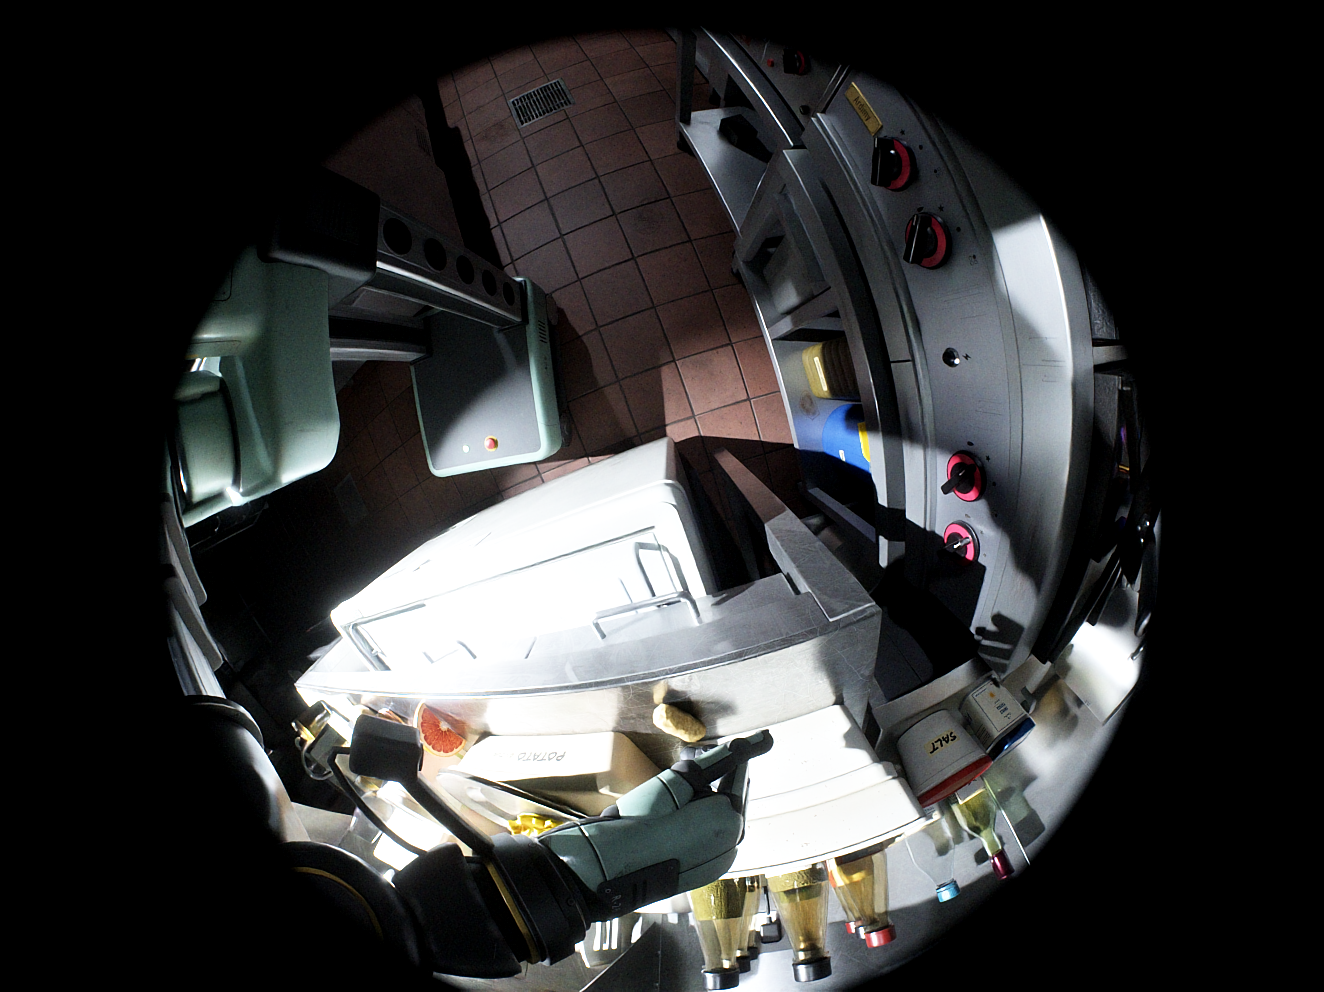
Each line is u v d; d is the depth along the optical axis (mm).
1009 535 228
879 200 201
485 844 70
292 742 880
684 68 237
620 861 81
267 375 124
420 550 846
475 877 56
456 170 579
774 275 648
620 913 69
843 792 170
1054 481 143
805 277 418
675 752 307
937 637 635
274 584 1626
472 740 341
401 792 240
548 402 809
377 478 1148
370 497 1191
